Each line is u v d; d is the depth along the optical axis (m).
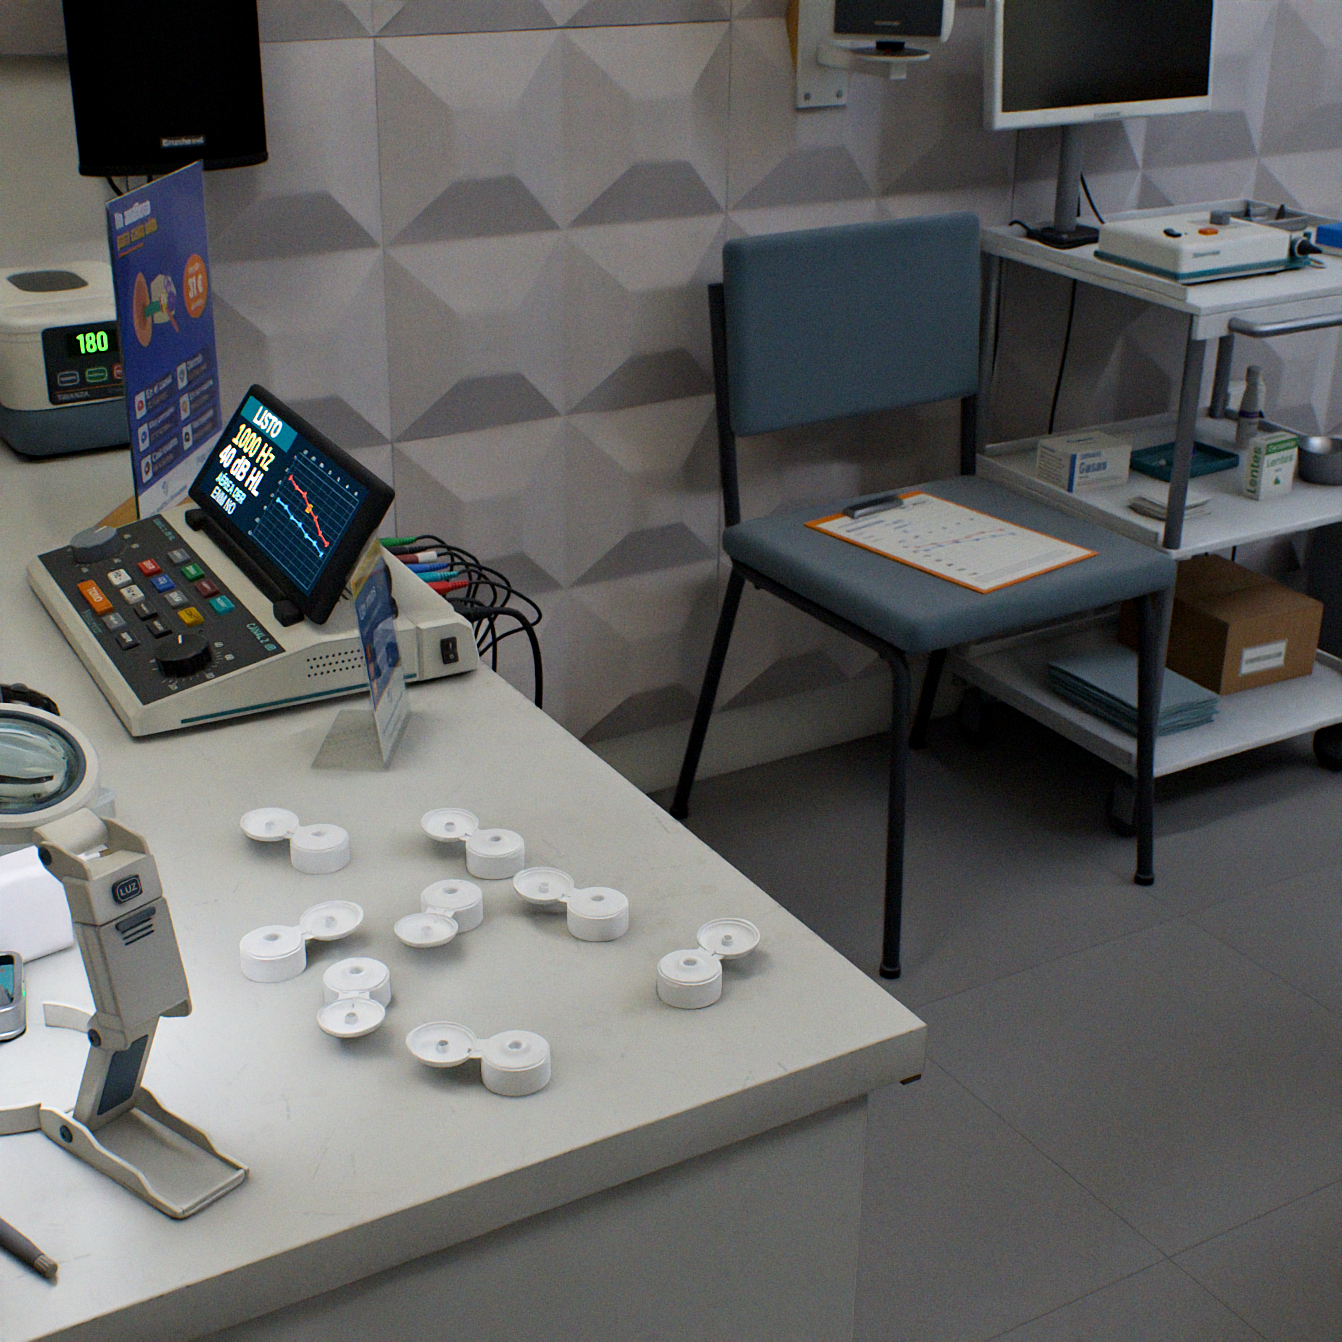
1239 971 2.547
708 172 2.615
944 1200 2.124
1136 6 2.701
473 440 2.592
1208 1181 2.160
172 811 1.351
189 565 1.634
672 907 1.244
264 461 1.653
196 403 1.907
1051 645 3.161
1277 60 3.084
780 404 2.614
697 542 2.825
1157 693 2.710
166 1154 1.008
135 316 1.752
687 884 1.271
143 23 2.069
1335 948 2.601
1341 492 2.851
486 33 2.405
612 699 2.835
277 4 2.246
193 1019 1.124
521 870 1.283
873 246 2.631
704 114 2.575
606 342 2.621
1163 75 2.759
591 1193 1.040
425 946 1.170
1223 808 2.958
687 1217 1.102
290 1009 1.135
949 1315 1.964
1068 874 2.770
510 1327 1.062
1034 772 3.058
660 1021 1.129
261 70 2.269
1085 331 3.081
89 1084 0.990
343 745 1.443
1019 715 3.247
